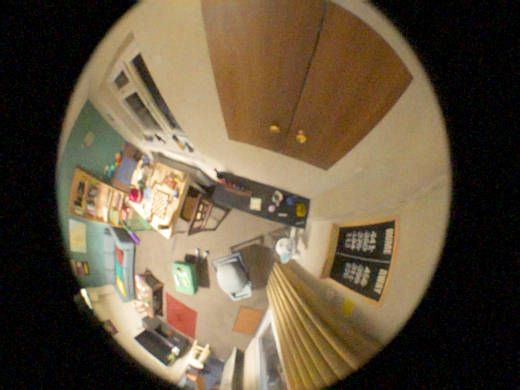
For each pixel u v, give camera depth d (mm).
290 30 103
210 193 1938
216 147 795
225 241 1707
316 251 903
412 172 119
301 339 291
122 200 1515
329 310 330
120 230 1257
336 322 213
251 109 339
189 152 1094
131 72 283
